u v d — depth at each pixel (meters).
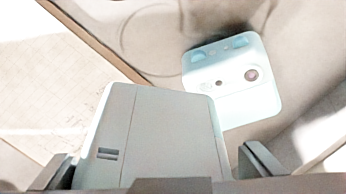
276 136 0.560
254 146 0.135
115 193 0.068
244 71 0.430
